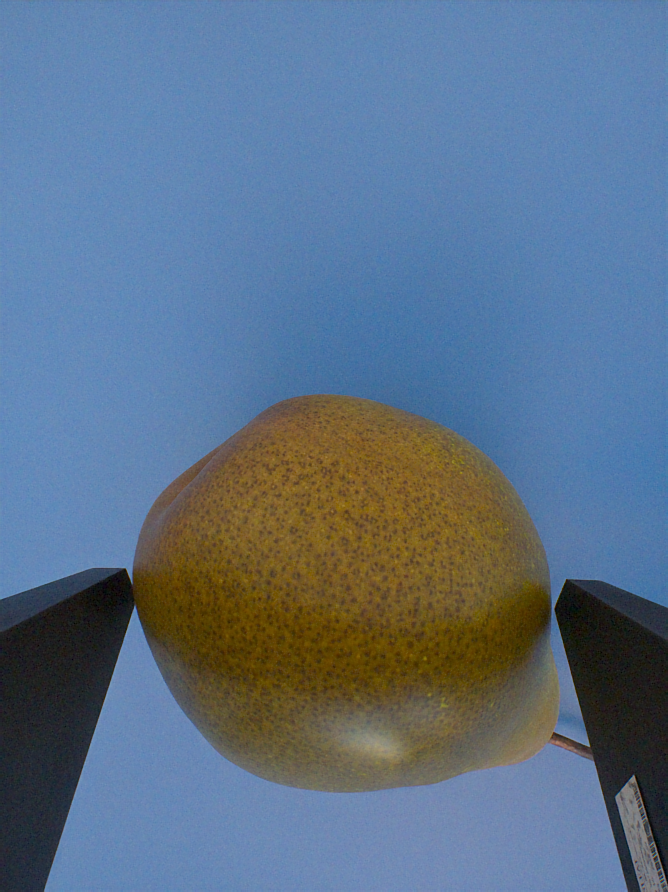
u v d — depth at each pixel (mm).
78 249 175
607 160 155
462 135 159
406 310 162
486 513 103
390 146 162
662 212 153
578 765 159
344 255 164
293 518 95
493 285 159
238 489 99
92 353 175
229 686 96
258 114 167
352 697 90
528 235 158
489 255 159
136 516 174
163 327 172
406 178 162
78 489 177
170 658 105
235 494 98
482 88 158
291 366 167
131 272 173
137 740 176
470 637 93
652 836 79
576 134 155
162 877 176
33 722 83
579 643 107
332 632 90
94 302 175
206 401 171
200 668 99
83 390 176
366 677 90
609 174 155
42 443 178
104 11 172
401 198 162
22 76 176
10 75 177
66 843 180
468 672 93
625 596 101
